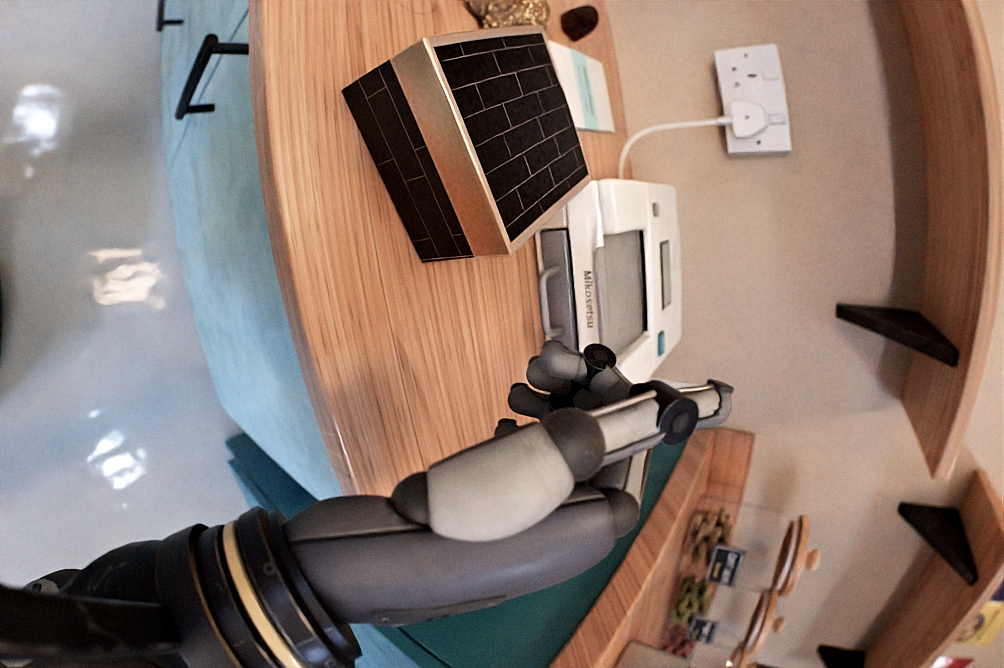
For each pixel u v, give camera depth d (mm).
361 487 246
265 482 627
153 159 592
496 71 197
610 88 495
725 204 499
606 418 113
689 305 584
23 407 417
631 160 565
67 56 370
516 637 327
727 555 437
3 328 380
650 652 327
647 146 541
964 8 110
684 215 544
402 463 272
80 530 495
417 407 280
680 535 471
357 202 225
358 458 243
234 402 589
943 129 222
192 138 382
